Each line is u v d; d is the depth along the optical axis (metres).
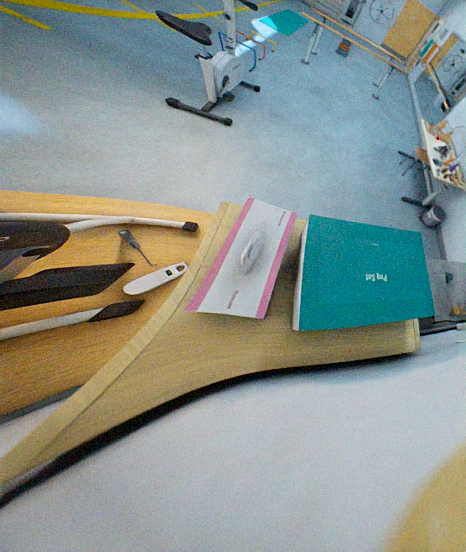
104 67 1.532
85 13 1.709
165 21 1.243
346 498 0.099
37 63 1.379
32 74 1.336
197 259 0.314
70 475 0.203
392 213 2.727
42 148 1.165
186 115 1.658
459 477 0.063
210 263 0.324
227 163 1.706
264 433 0.155
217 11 2.709
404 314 0.390
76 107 1.322
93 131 1.285
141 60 1.704
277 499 0.107
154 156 1.364
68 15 1.639
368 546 0.085
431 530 0.054
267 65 2.753
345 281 0.358
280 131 2.302
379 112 3.993
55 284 0.500
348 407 0.183
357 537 0.087
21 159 1.119
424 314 0.416
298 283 0.345
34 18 1.526
